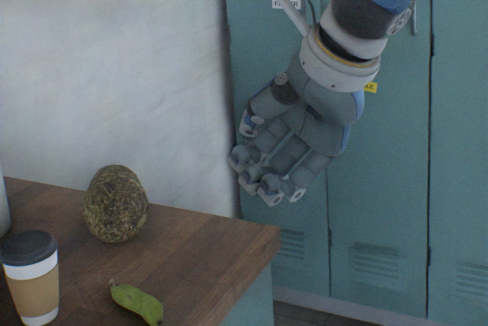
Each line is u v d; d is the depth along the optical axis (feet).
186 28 6.295
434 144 6.221
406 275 6.730
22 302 2.648
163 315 2.733
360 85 2.405
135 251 3.216
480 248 6.315
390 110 6.312
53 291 2.694
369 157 6.540
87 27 5.030
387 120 6.353
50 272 2.655
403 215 6.559
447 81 6.005
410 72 6.127
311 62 2.366
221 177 7.140
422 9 5.920
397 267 6.734
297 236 7.158
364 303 7.035
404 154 6.376
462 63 5.904
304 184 2.827
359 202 6.726
